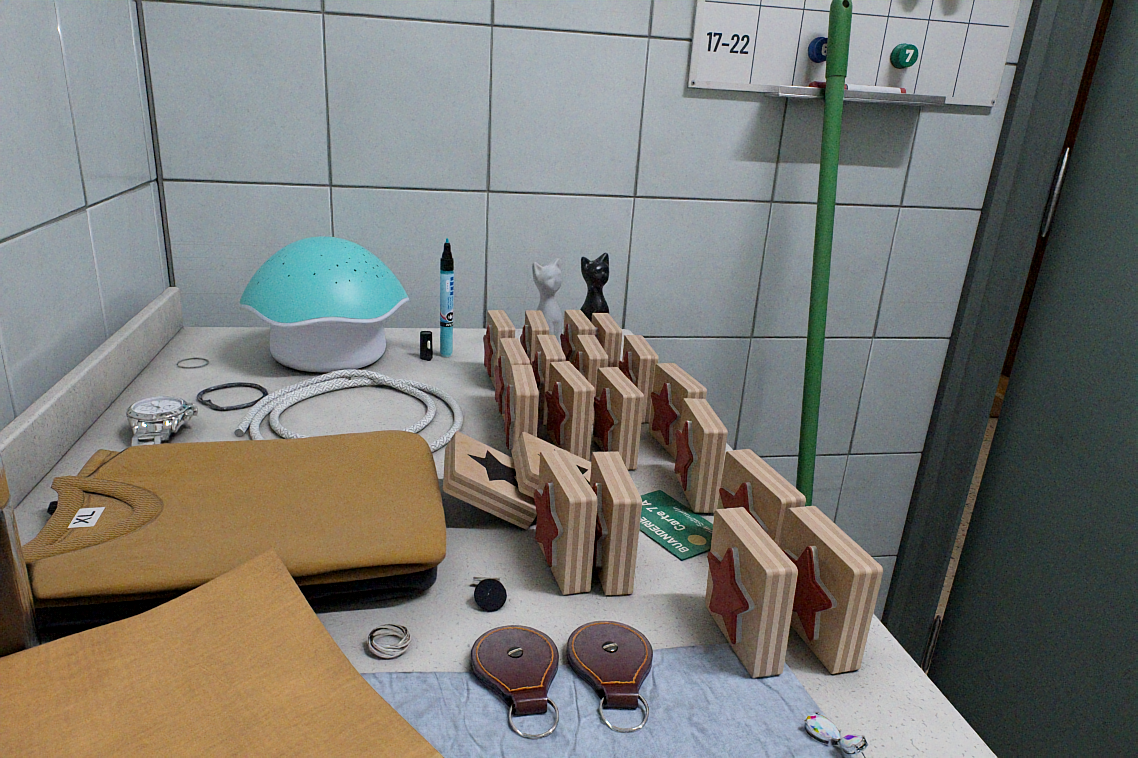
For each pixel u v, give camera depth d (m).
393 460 0.583
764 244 1.145
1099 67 1.119
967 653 1.405
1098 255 1.132
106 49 0.815
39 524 0.540
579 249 1.098
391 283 0.847
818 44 1.027
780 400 1.241
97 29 0.792
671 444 0.697
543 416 0.741
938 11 1.057
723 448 0.584
